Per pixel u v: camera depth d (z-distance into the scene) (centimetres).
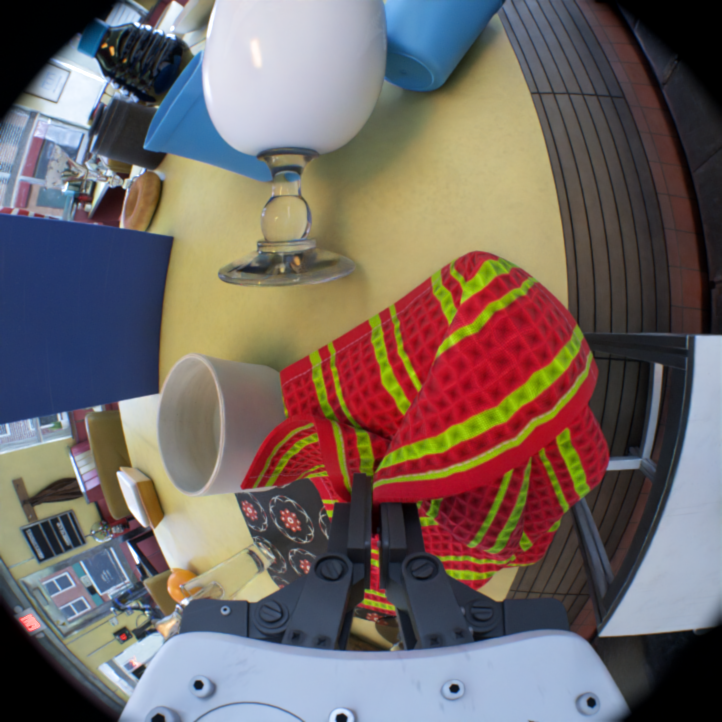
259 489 15.2
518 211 11.4
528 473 9.6
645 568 18.1
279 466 14.2
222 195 20.9
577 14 44.4
